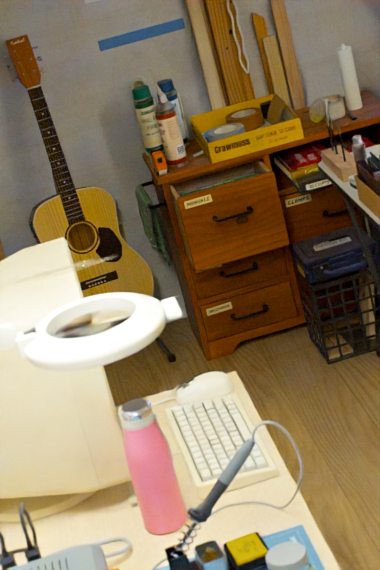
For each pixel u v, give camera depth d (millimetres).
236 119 4485
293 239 4428
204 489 2265
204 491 2267
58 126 4614
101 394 2224
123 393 4453
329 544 3387
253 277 4450
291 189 4371
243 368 4412
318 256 4209
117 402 4402
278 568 1931
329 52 4683
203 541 2157
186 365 4535
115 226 4552
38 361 1750
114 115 4633
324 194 4394
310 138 4307
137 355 4703
